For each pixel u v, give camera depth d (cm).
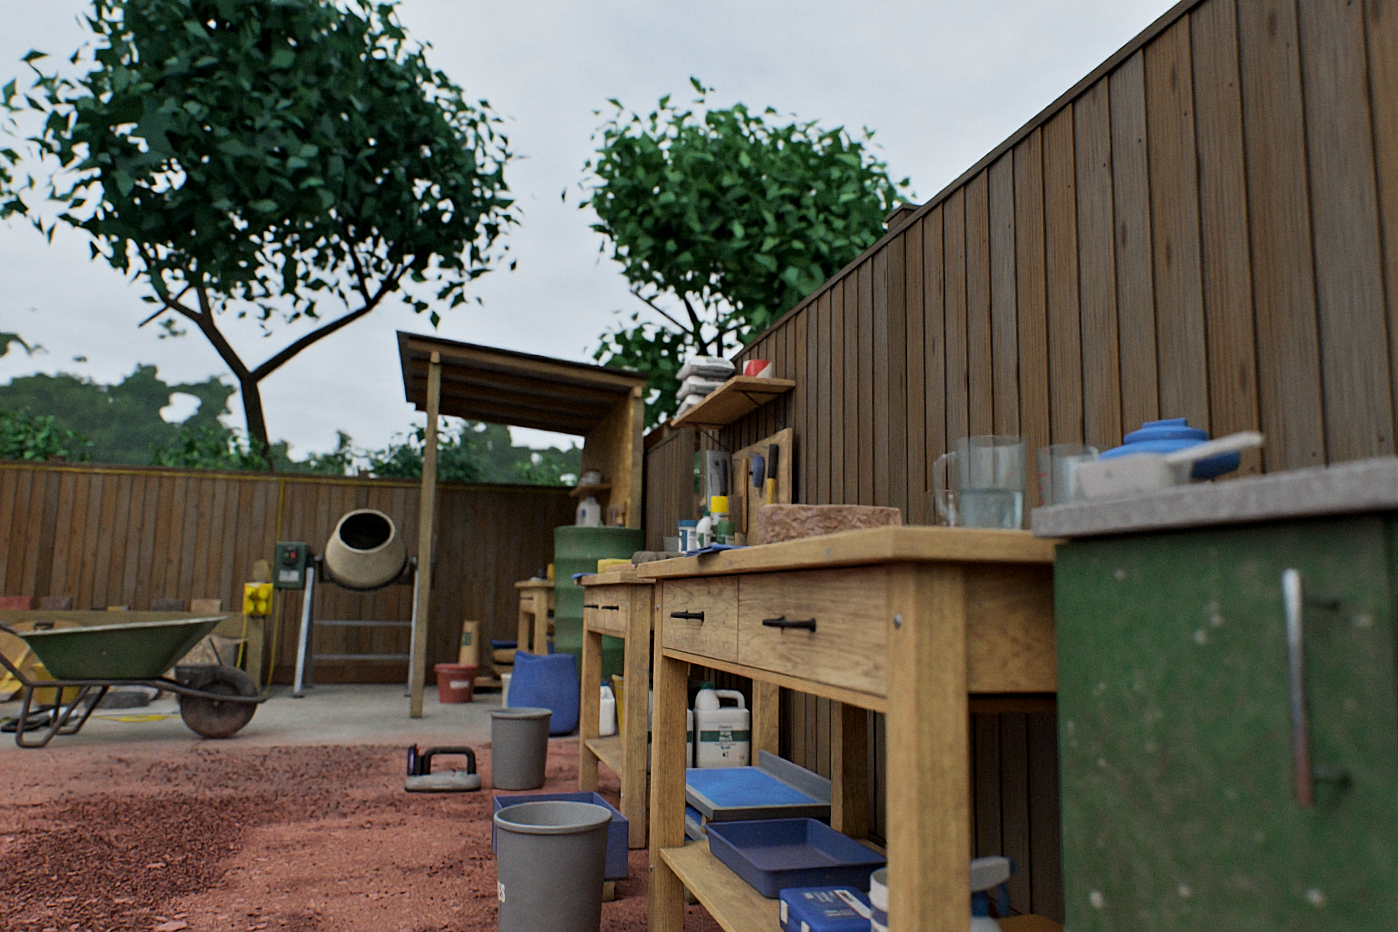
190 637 507.1
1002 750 209.1
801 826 230.1
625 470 688.1
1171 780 89.8
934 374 246.1
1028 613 116.9
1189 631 88.6
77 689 668.8
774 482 340.0
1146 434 131.0
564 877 205.3
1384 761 70.0
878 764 265.5
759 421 380.1
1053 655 117.1
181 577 820.0
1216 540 86.1
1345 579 73.7
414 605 784.6
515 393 777.2
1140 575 95.1
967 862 109.3
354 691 784.9
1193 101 164.4
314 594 794.4
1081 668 103.0
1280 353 144.6
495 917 240.1
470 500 890.1
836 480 303.2
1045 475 153.2
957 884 108.7
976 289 228.7
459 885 265.6
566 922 204.9
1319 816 74.8
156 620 786.5
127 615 781.5
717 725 327.1
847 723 241.4
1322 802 74.6
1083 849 101.2
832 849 218.2
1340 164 136.4
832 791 244.2
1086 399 187.9
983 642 114.8
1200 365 159.4
